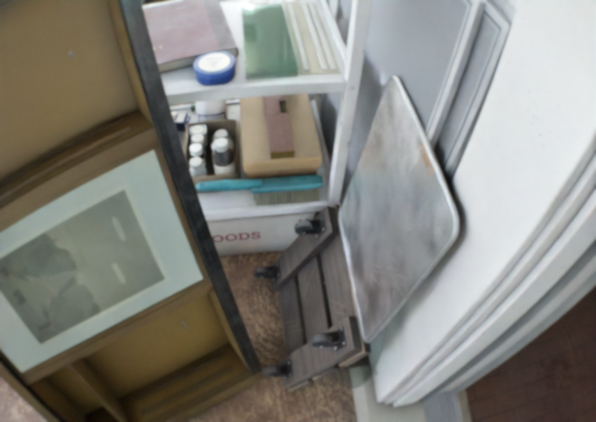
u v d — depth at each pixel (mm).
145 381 1009
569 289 521
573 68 265
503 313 502
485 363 810
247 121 1041
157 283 758
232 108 1221
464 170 508
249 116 1051
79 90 615
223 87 717
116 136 617
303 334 1029
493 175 437
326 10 887
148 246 712
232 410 998
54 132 624
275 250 1248
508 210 413
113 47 610
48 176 567
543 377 1030
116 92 654
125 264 704
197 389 993
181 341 1006
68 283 657
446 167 554
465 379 922
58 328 683
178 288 789
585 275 489
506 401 999
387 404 1001
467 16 416
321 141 1141
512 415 974
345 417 995
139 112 676
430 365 714
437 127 552
